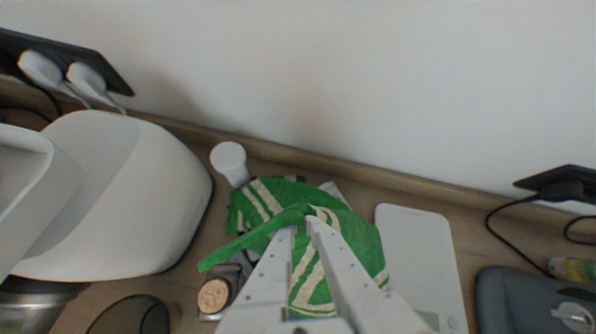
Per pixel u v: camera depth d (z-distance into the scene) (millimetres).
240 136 385
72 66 281
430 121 265
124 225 196
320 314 265
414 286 340
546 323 284
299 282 209
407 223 391
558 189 308
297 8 178
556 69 181
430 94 229
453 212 434
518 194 387
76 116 219
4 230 112
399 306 60
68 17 232
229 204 381
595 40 157
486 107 230
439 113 251
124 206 196
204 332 292
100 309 289
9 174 145
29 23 251
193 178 289
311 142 367
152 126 235
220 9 191
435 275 353
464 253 395
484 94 216
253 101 298
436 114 253
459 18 162
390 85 229
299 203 120
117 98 363
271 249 93
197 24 209
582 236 447
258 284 76
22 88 373
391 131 298
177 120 384
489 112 235
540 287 301
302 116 307
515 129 250
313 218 116
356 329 60
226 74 262
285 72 241
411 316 56
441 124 266
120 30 234
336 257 89
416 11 163
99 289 299
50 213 135
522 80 195
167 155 236
